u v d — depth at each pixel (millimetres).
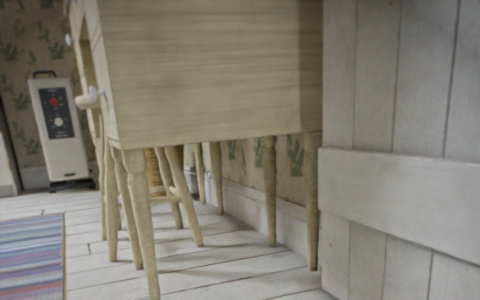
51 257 1391
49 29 2668
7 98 2718
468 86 538
